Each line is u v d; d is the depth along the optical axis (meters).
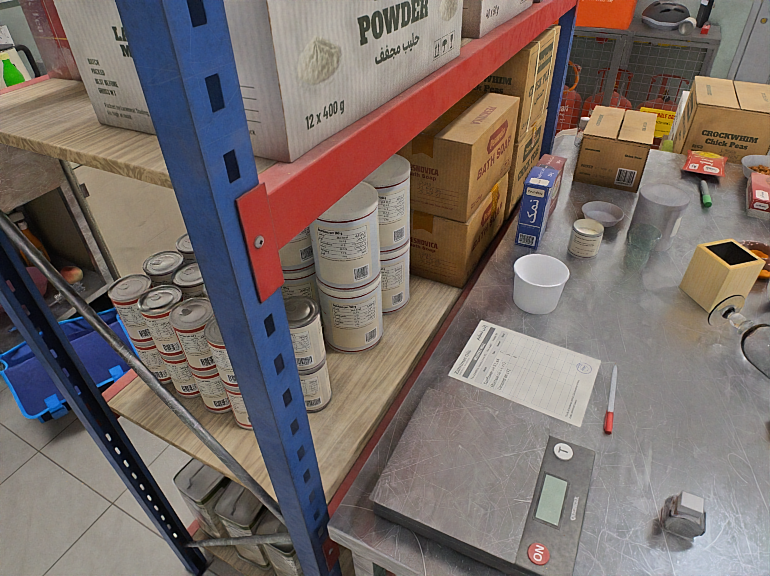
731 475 0.632
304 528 0.635
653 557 0.557
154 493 1.155
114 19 0.413
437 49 0.603
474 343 0.839
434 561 0.565
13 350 1.672
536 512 0.569
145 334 0.876
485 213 1.142
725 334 0.835
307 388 0.853
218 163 0.322
